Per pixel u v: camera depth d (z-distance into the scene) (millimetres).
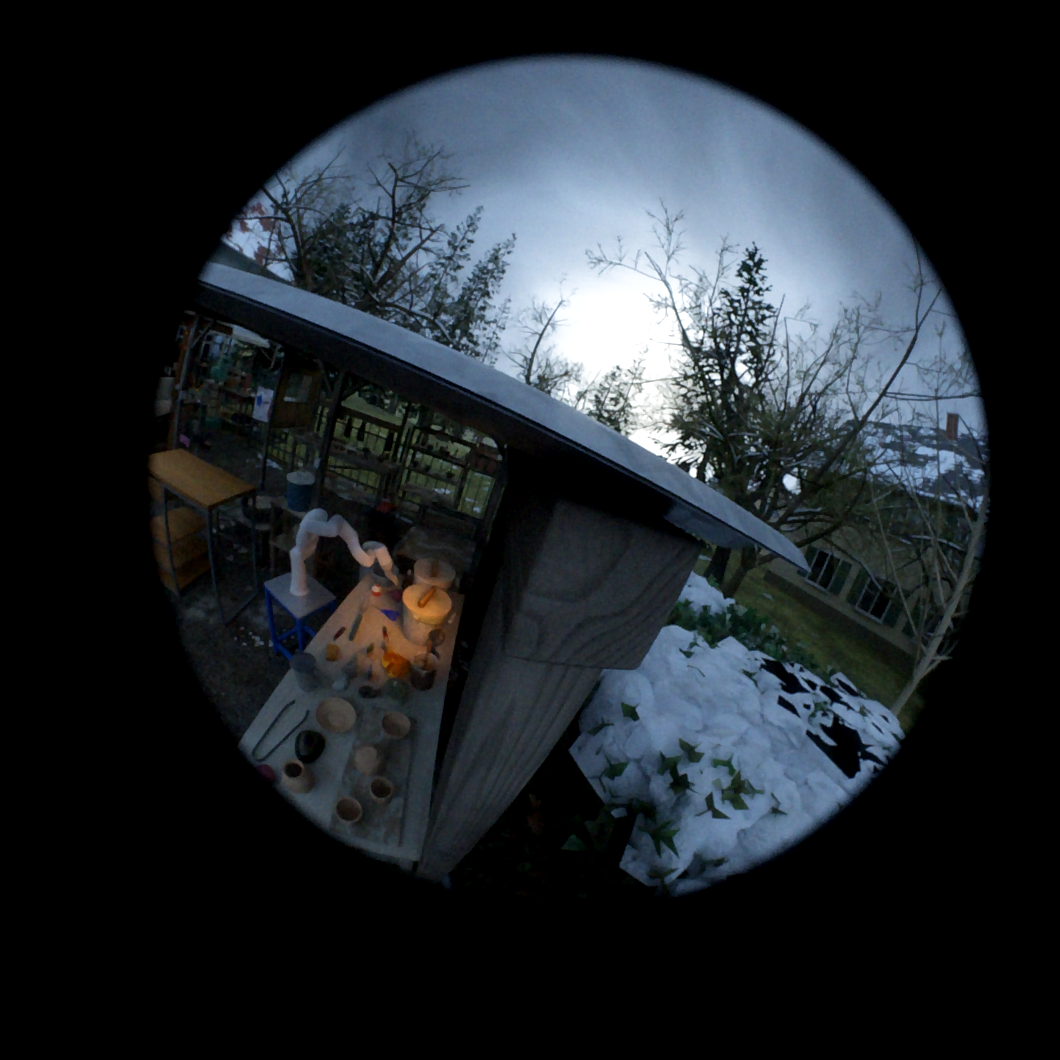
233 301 53
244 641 995
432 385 84
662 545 91
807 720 295
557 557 84
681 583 96
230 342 5840
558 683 120
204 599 952
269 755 336
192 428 2153
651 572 92
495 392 55
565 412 64
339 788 393
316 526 1076
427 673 955
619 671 395
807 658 532
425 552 2050
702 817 146
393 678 884
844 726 260
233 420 3352
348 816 323
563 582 86
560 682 120
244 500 1623
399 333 53
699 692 347
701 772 212
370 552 1298
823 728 263
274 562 1610
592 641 93
